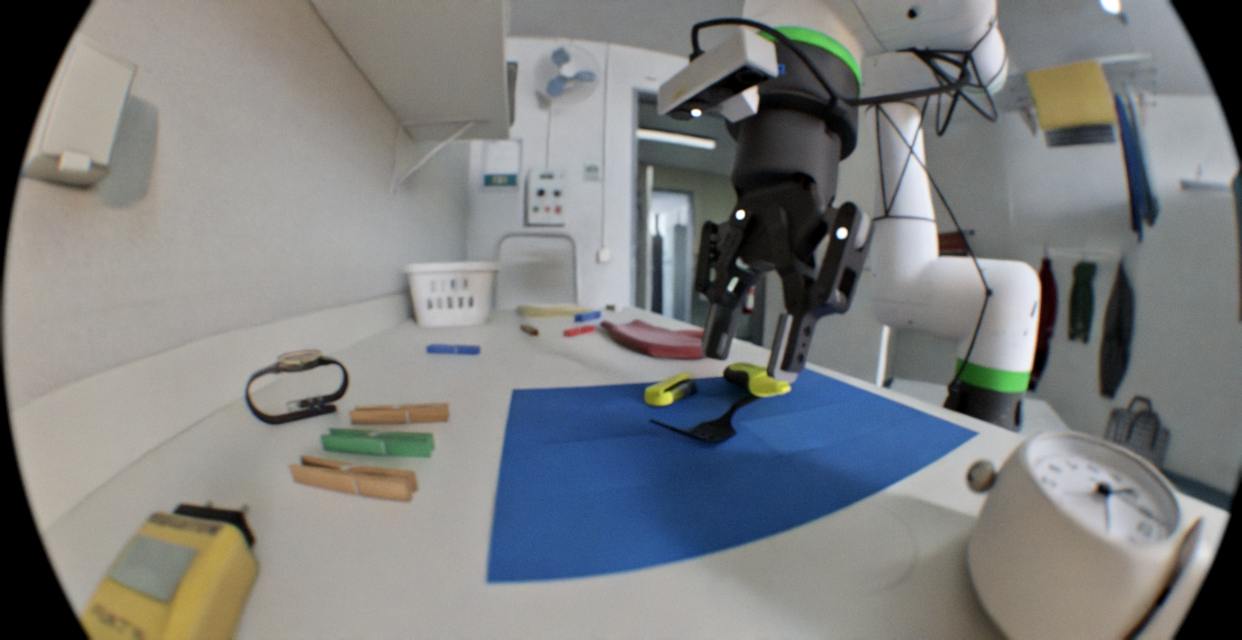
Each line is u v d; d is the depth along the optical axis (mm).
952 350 2229
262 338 229
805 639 66
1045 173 1225
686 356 397
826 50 175
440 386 288
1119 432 598
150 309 97
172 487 63
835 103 169
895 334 2790
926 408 223
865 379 1506
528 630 74
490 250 1770
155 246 97
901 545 95
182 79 74
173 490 62
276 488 105
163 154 84
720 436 202
